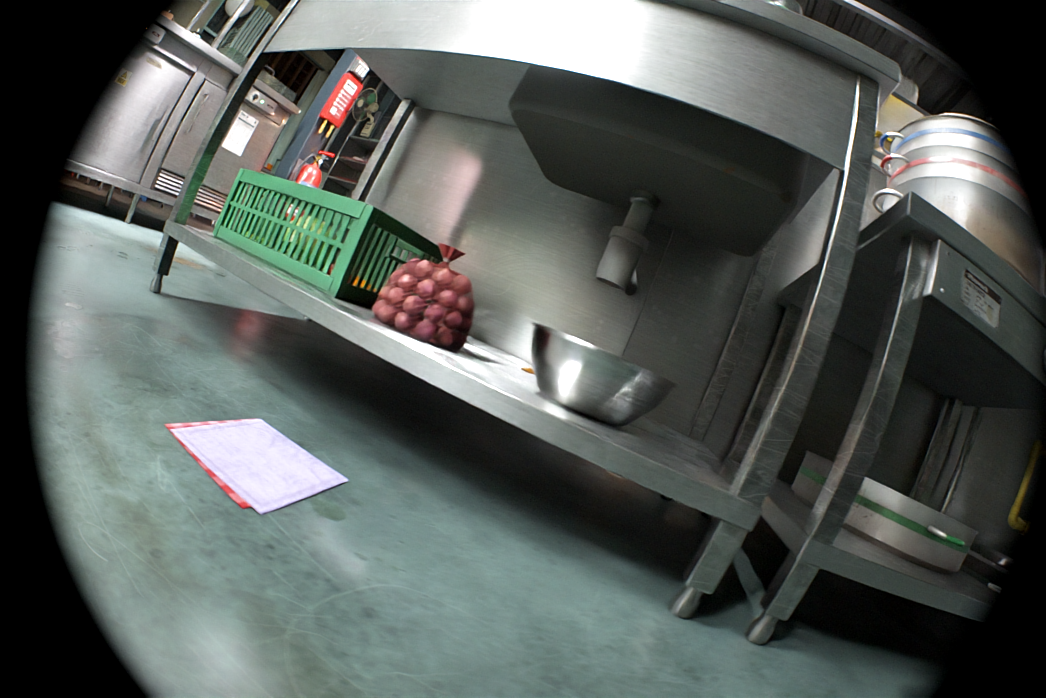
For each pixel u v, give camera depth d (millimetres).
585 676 325
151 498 264
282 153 5257
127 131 1152
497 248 1295
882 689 367
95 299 522
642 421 945
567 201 1255
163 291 813
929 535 503
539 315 1259
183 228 724
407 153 1384
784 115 487
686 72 519
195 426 412
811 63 475
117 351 435
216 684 156
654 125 623
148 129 1258
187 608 195
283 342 964
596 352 591
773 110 490
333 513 420
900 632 593
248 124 1777
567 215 1253
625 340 1205
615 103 637
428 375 568
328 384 836
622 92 636
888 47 2133
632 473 508
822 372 1078
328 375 895
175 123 1374
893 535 541
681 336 1172
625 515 845
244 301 1171
